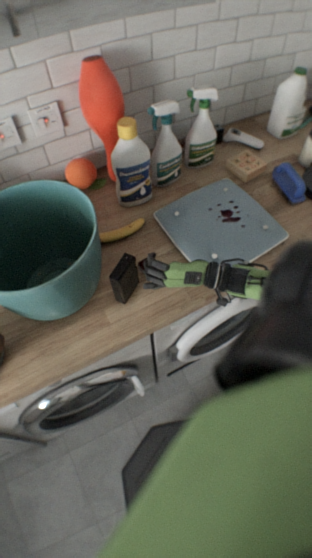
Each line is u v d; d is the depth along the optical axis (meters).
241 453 0.111
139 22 0.763
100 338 0.756
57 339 0.758
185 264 0.708
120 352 0.964
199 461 0.120
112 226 0.941
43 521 1.265
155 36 0.812
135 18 0.750
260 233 0.866
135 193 0.936
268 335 0.172
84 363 0.736
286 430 0.108
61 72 0.776
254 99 1.165
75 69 0.787
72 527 1.254
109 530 1.248
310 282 0.187
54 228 0.824
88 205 0.686
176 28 0.820
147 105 0.977
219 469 0.112
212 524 0.097
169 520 0.108
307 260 0.196
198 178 1.041
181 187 1.021
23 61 0.710
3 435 1.037
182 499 0.111
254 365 0.164
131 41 0.794
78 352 0.739
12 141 0.845
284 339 0.162
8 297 0.569
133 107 0.960
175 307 0.795
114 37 0.767
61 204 0.758
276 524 0.090
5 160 0.890
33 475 1.366
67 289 0.618
